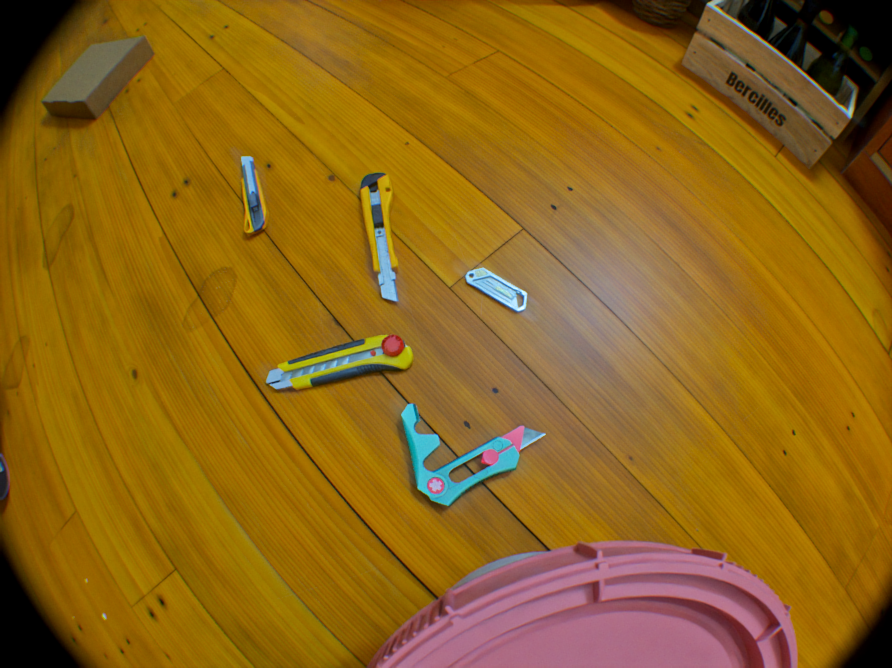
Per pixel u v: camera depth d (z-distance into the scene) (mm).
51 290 561
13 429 478
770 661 193
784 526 460
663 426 508
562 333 544
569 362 533
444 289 561
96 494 461
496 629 214
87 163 654
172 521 459
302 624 428
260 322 545
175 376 520
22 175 667
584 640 228
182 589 430
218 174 623
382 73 690
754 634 203
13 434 475
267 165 626
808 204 628
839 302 567
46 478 458
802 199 631
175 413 505
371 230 568
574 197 607
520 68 697
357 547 463
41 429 483
